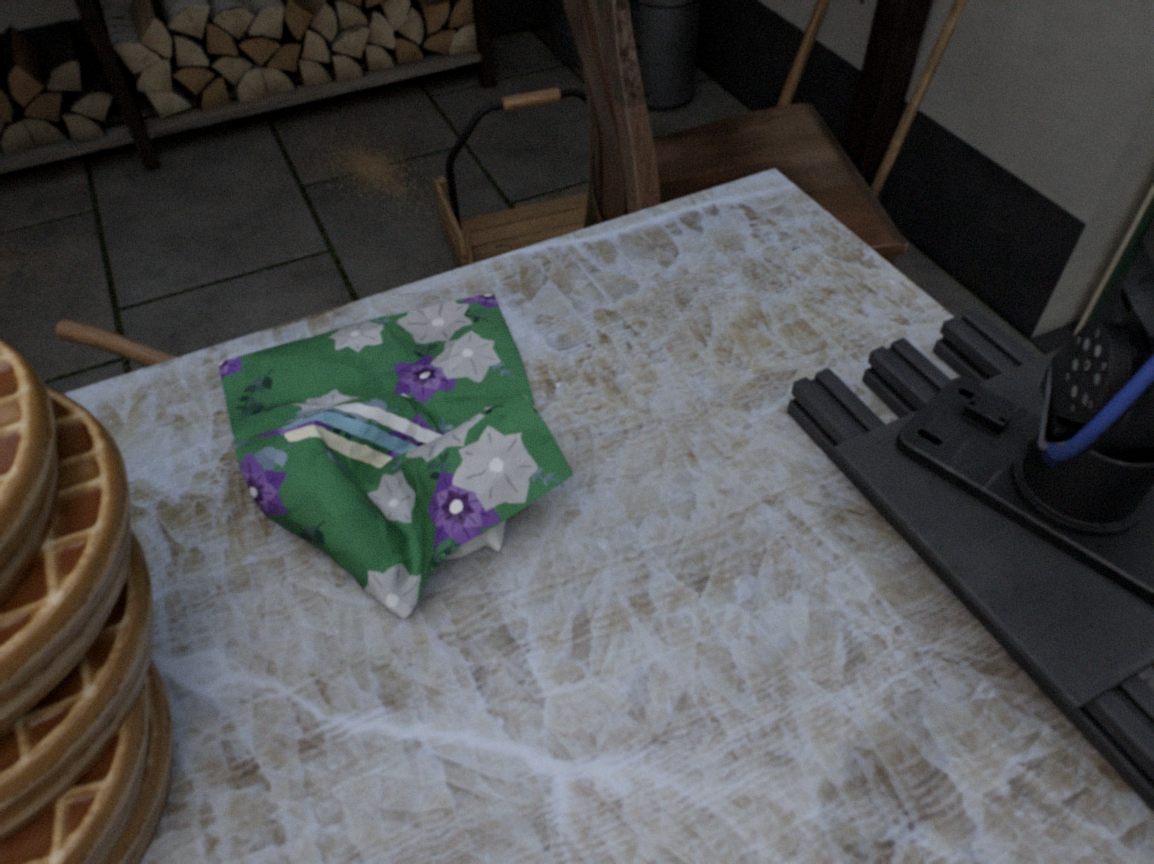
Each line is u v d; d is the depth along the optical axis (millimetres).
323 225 2297
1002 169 1882
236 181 2437
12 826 357
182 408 623
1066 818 430
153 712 435
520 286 705
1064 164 1743
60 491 364
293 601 518
